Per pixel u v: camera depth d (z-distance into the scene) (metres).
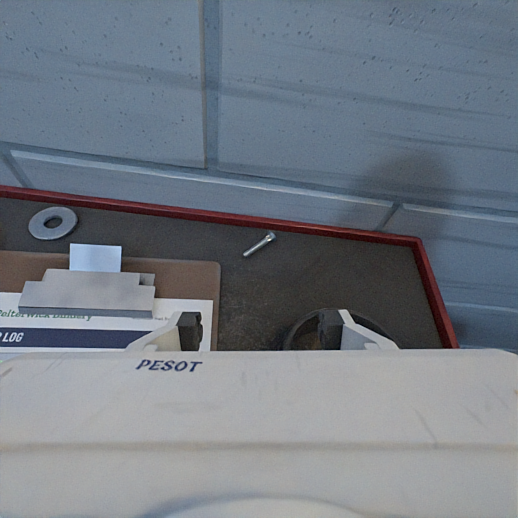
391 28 0.172
